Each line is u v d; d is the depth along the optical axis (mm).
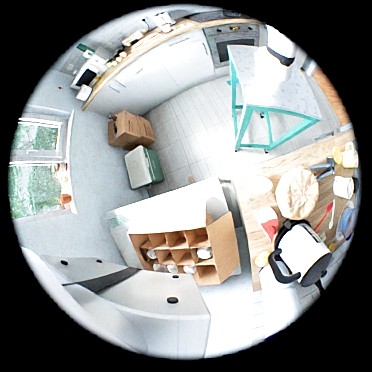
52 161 557
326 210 224
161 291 50
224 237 448
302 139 859
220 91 1165
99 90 714
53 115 514
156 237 601
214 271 500
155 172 1318
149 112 1527
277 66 191
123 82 803
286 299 119
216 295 431
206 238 521
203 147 1300
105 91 796
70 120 678
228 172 1224
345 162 141
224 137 1210
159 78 934
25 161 269
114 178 1149
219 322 239
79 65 481
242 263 625
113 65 589
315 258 112
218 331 186
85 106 789
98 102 883
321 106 595
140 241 611
